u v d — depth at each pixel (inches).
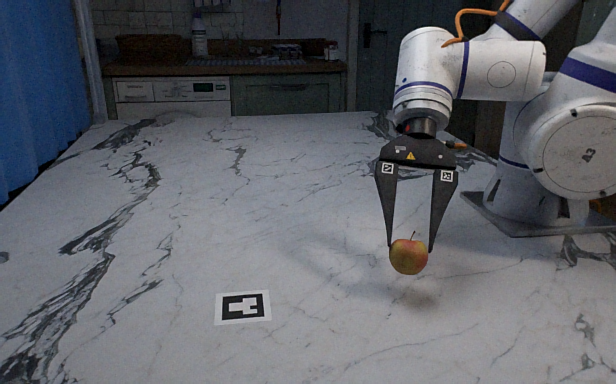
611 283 35.18
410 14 134.13
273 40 129.98
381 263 37.27
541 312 31.86
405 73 35.55
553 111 34.26
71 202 49.11
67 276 36.18
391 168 33.64
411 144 34.13
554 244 40.34
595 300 33.24
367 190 51.49
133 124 79.38
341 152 64.44
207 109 110.48
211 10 126.03
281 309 31.85
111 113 107.89
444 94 34.43
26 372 27.34
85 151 65.34
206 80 108.61
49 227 43.88
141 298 33.31
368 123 79.40
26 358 28.35
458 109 144.73
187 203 48.53
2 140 50.73
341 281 34.91
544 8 37.54
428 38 35.79
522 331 30.07
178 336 29.55
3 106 50.60
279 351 28.16
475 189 51.61
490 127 147.71
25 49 57.28
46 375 27.05
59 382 26.53
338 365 27.12
